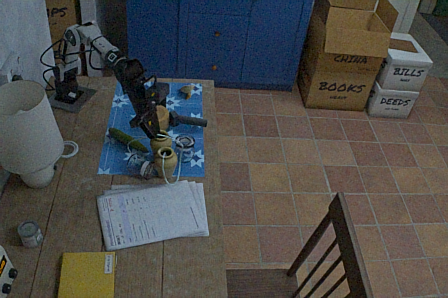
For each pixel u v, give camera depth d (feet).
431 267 6.924
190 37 9.037
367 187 8.193
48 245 3.851
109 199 4.292
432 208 7.924
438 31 14.022
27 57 4.896
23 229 3.735
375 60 8.944
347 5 9.127
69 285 3.502
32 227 3.762
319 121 9.545
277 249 7.010
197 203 4.372
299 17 8.810
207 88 5.830
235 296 4.742
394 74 8.979
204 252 3.970
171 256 3.906
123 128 5.101
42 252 3.789
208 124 5.288
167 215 4.219
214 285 3.729
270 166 8.387
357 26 9.499
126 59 4.016
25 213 4.082
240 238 7.109
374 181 8.328
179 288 3.677
